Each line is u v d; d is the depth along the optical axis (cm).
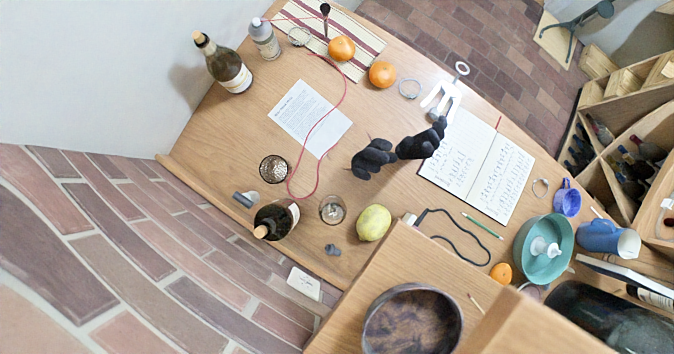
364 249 84.6
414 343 38.1
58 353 16.3
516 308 11.3
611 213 132.0
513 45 177.9
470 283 38.8
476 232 84.7
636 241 65.6
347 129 85.7
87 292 22.5
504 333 11.1
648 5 131.6
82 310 20.3
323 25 78.6
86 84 41.6
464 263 38.9
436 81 86.1
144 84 58.3
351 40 82.3
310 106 85.8
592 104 148.8
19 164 30.0
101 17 36.5
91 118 47.4
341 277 82.3
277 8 86.9
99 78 44.1
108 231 34.7
